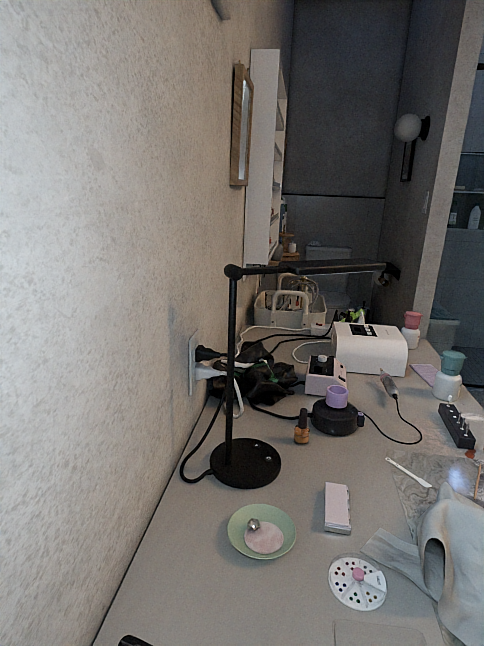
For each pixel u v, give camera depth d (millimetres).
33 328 304
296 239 3533
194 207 723
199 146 724
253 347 1034
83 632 425
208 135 782
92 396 404
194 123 682
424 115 2373
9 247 272
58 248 327
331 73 3121
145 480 580
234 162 1020
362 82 3111
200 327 844
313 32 3056
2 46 252
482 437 856
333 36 3046
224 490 677
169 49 538
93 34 353
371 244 3458
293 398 987
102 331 414
